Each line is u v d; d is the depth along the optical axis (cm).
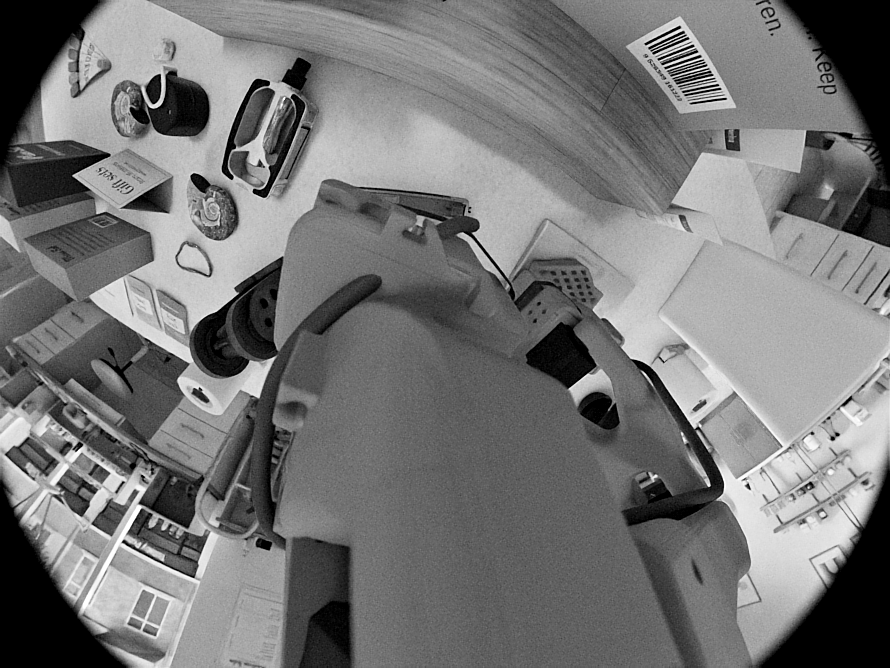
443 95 14.2
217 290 24.5
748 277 15.1
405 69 11.5
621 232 21.3
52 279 9.3
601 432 11.5
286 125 15.5
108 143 11.5
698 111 6.4
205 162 16.0
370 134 16.8
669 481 7.8
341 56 11.7
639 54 6.0
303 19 6.9
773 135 5.7
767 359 12.3
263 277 23.2
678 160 9.8
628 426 9.7
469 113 16.0
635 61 6.5
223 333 18.2
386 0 6.1
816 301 8.4
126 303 24.3
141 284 22.6
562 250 21.5
